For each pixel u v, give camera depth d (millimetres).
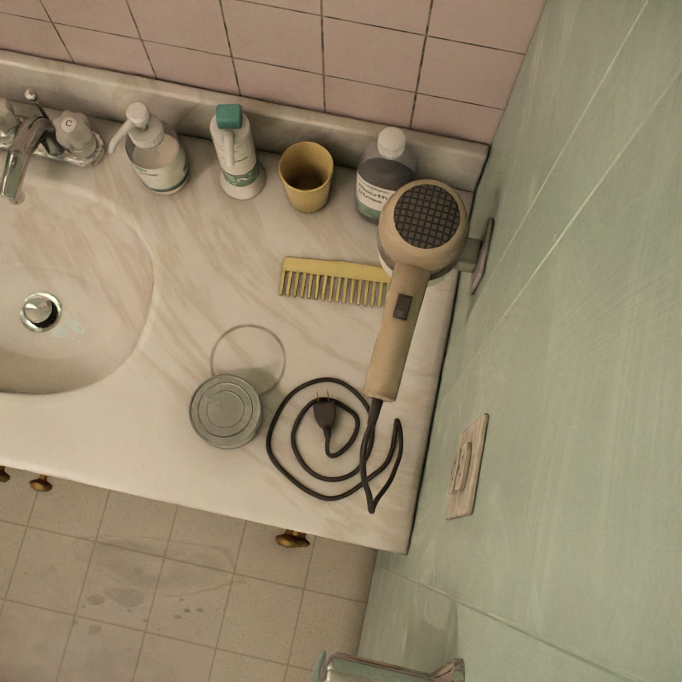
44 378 1144
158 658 1692
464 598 513
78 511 1766
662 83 308
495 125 965
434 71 887
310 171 1077
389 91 944
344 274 1056
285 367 1030
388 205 743
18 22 973
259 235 1074
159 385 1023
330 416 992
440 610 608
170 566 1738
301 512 985
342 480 991
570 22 571
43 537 1752
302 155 1039
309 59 916
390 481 937
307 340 1038
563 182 470
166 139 1052
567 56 552
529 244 548
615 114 375
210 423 975
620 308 302
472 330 788
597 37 458
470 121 969
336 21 839
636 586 229
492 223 796
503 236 698
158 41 947
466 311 887
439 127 997
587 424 314
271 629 1707
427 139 1005
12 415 1013
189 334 1040
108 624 1709
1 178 1020
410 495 990
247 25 879
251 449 1004
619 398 280
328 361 1032
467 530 558
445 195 736
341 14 826
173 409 1016
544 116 602
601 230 356
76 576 1732
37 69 1030
